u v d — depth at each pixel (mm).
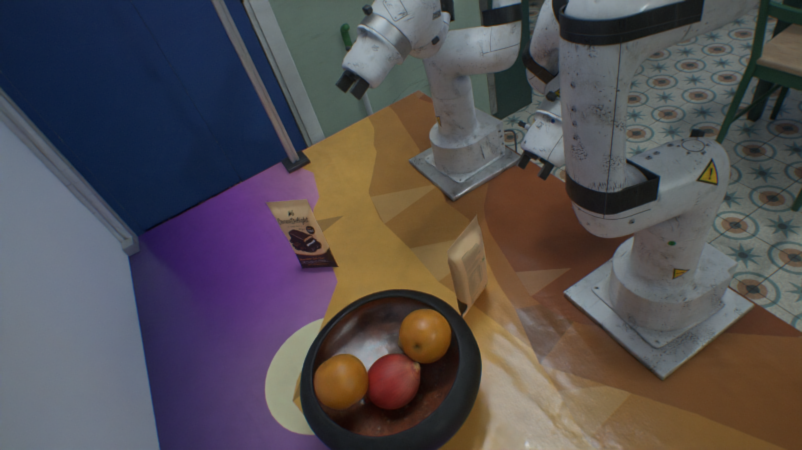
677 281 604
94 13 1326
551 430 612
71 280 756
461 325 629
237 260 982
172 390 791
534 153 658
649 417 596
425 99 1259
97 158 1535
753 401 582
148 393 789
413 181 1031
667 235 552
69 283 745
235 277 947
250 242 1013
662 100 2250
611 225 491
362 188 1054
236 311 883
